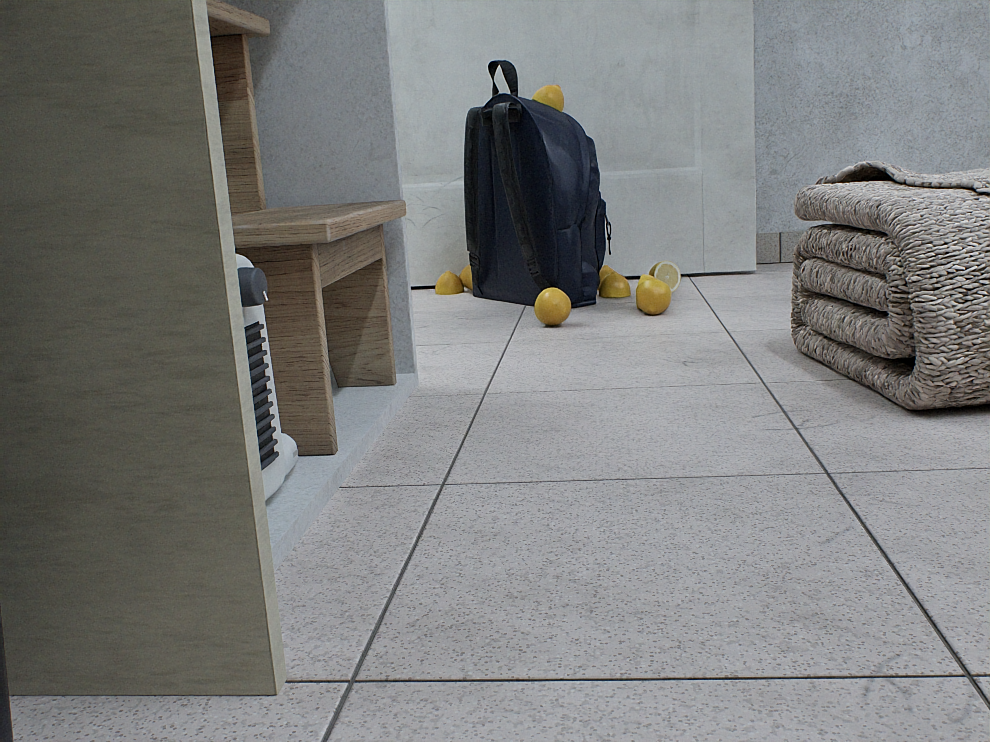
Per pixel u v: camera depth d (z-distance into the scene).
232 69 1.130
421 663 0.565
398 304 1.238
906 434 0.929
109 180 0.487
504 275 1.913
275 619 0.543
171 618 0.537
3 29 0.476
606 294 1.894
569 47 2.046
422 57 2.090
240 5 1.178
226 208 0.497
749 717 0.491
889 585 0.623
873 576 0.637
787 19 2.146
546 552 0.711
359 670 0.563
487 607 0.630
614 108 2.061
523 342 1.507
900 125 2.170
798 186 2.219
